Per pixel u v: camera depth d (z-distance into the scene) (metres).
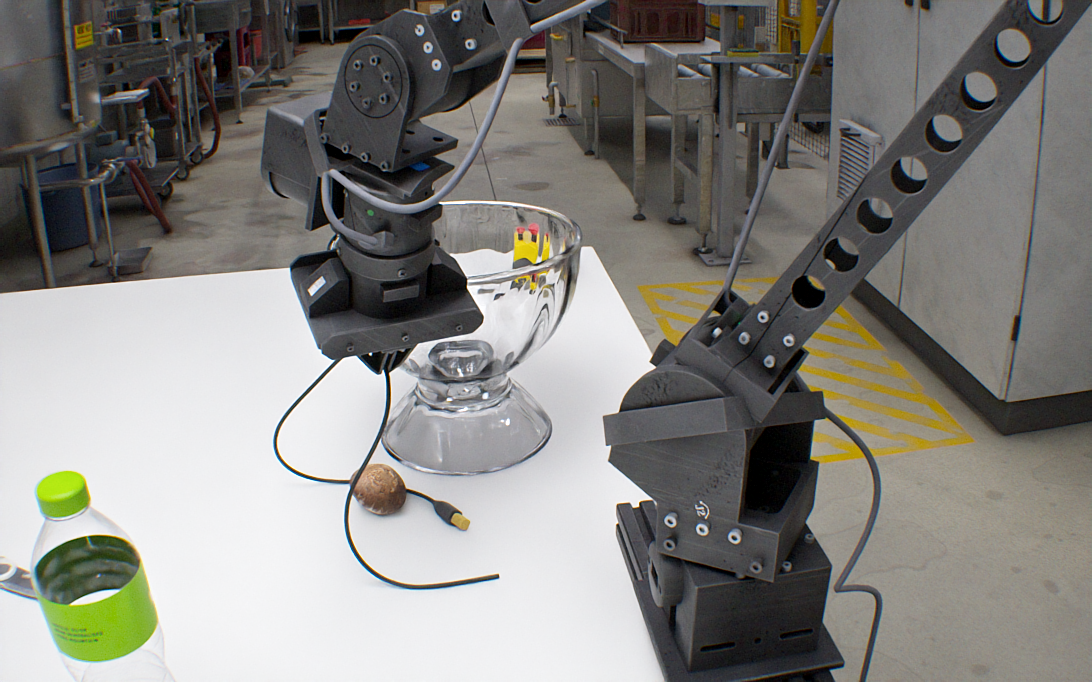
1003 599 1.657
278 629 0.643
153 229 4.067
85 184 3.260
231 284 1.295
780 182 4.474
